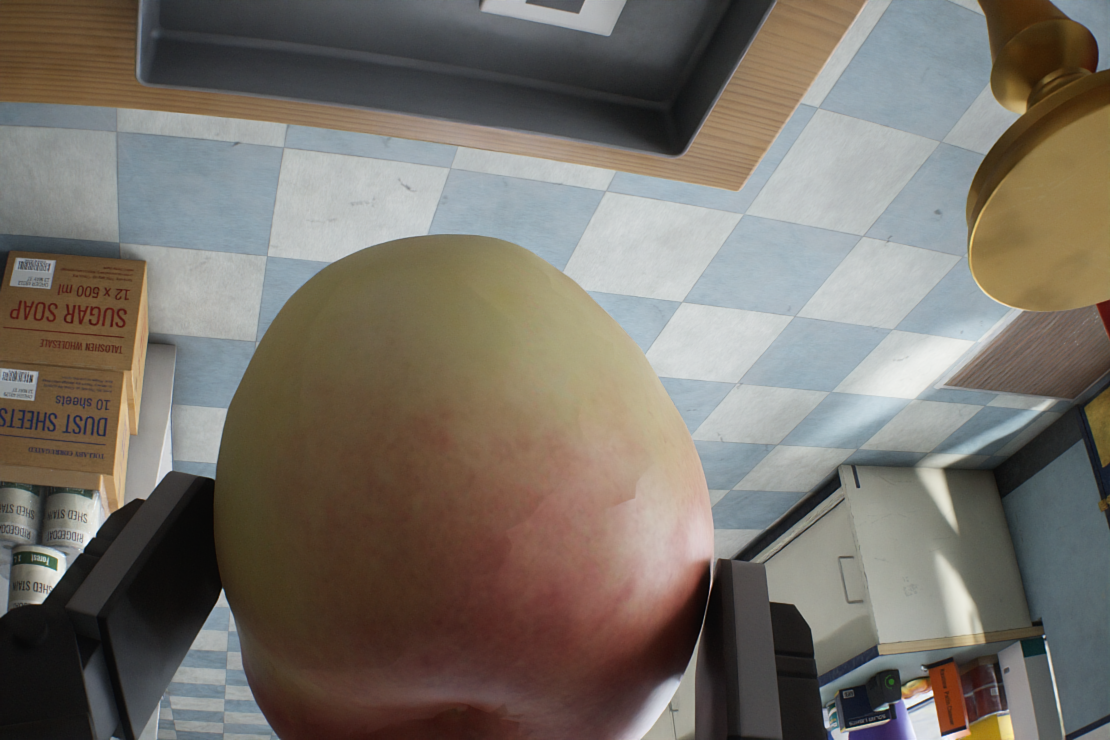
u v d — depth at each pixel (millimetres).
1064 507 2920
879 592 2848
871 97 1683
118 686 118
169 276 1881
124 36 465
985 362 2576
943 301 2293
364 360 121
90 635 115
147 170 1624
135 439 1946
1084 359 2641
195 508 140
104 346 1712
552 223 1899
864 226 2009
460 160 1721
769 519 3362
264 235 1820
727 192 1875
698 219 1936
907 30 1548
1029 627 2987
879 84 1656
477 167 1741
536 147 583
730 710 112
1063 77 227
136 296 1785
